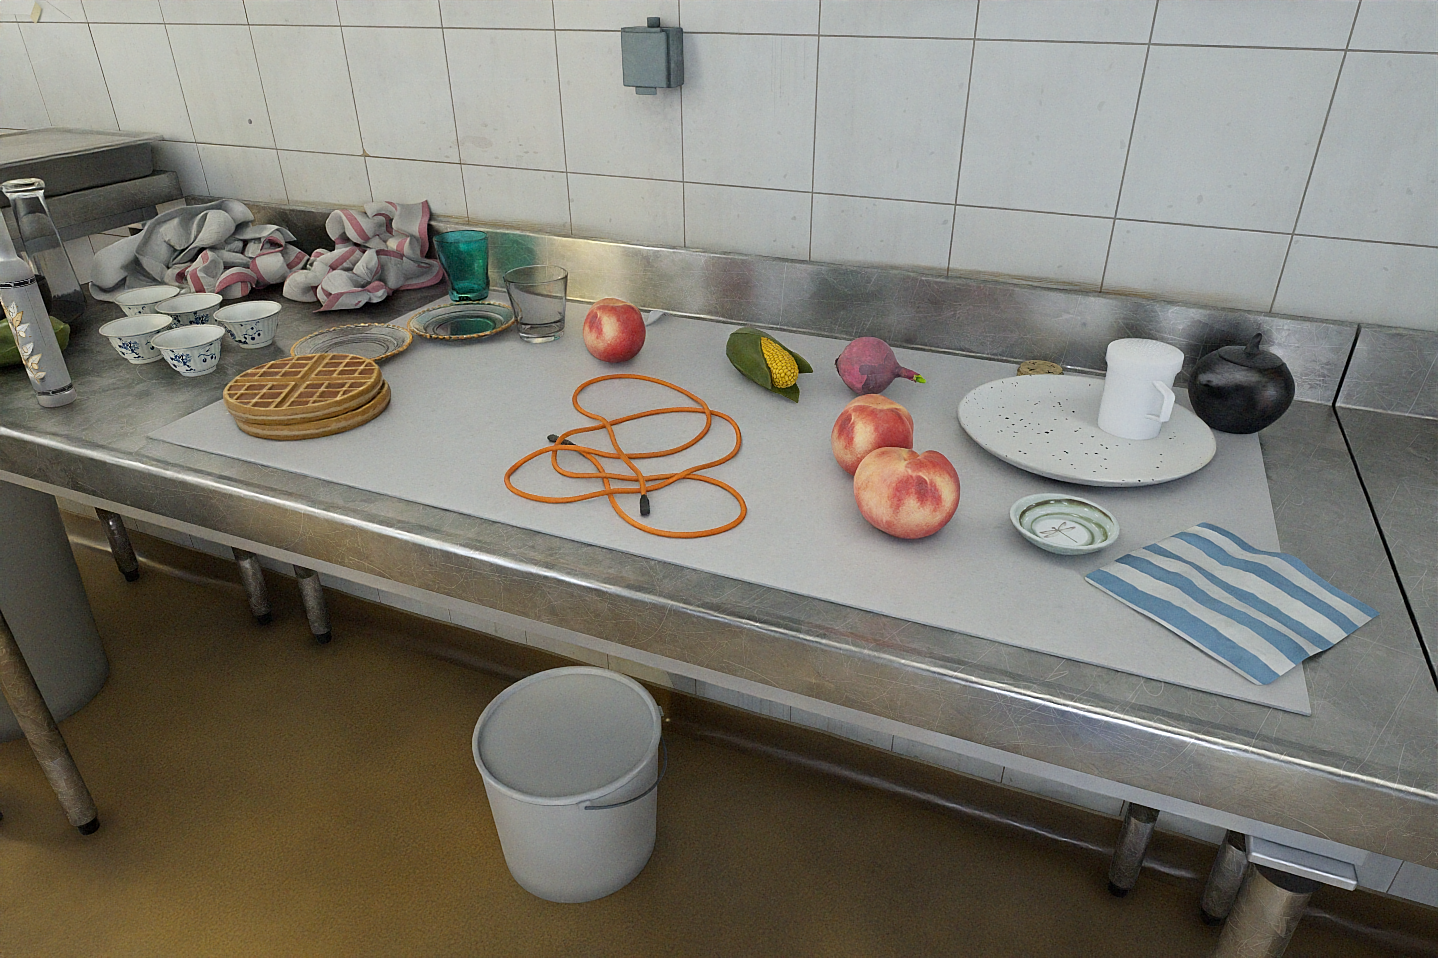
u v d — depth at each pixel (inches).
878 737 67.30
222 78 63.19
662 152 53.16
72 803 63.43
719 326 53.50
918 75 45.99
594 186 55.87
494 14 53.29
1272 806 24.70
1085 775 28.59
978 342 49.40
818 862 63.30
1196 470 36.21
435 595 37.07
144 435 41.61
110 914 59.80
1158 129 43.00
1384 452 39.71
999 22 43.54
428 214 60.90
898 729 30.72
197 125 66.02
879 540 33.53
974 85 45.21
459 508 35.62
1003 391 43.78
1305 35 39.25
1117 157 44.21
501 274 59.60
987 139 46.10
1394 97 39.03
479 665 80.97
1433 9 37.23
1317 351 43.21
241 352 50.59
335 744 73.07
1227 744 24.51
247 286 57.84
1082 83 43.37
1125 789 28.25
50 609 72.08
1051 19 42.66
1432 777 23.69
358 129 60.71
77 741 73.33
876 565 32.13
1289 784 24.20
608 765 57.52
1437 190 39.90
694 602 30.06
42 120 72.09
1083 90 43.48
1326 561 32.44
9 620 69.30
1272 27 39.57
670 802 67.92
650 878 62.23
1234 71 40.83
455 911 60.06
